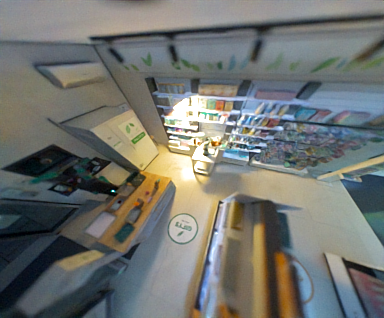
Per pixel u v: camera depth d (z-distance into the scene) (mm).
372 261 1682
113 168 2355
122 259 1767
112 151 2124
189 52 1462
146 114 2793
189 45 1400
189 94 1809
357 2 396
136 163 2640
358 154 2117
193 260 1738
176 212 2262
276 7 418
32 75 1314
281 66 1337
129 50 1636
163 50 1521
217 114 2024
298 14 518
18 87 1256
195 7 394
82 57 1653
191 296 1484
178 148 3205
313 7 432
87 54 1693
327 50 1137
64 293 910
